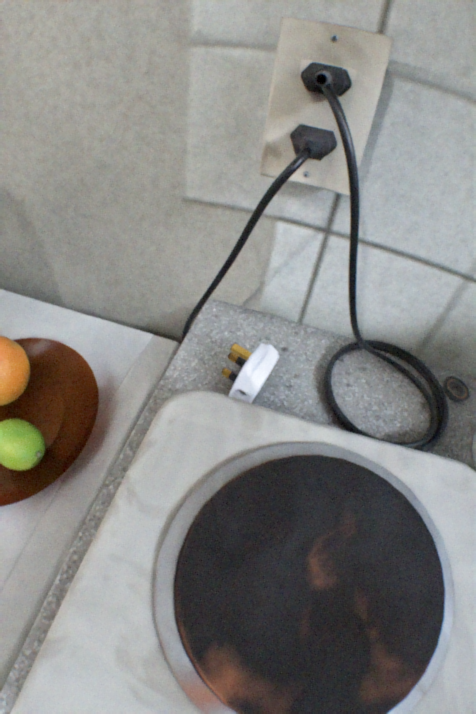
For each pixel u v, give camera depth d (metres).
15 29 0.209
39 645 0.153
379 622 0.132
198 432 0.214
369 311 0.343
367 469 0.193
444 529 0.177
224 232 0.329
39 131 0.289
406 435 0.291
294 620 0.135
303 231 0.302
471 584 0.152
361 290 0.328
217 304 0.390
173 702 0.110
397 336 0.353
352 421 0.297
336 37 0.152
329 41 0.156
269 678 0.114
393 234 0.274
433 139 0.205
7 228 0.411
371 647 0.124
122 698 0.108
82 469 0.290
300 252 0.320
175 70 0.222
